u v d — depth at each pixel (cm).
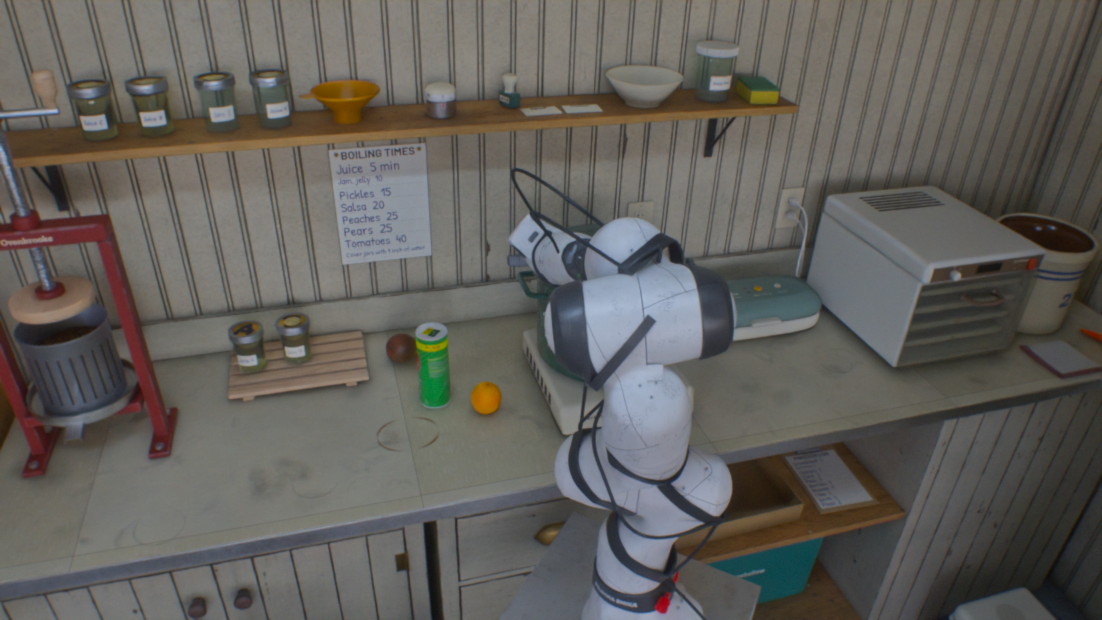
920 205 194.6
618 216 197.2
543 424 164.5
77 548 132.1
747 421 167.2
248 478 148.2
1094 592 228.8
